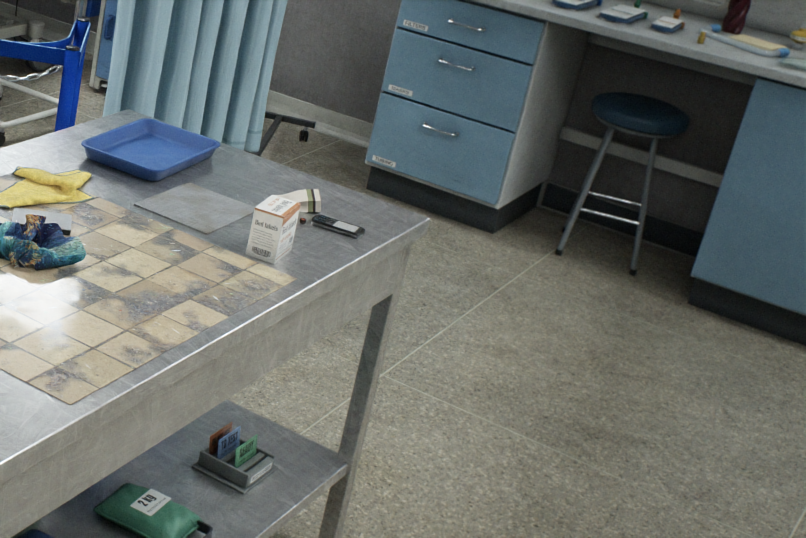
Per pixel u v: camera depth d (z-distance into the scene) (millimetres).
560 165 5706
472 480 3719
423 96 5370
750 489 3868
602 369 4434
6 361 2178
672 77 5368
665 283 5162
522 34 5083
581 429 4055
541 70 5160
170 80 4408
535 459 3863
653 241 5520
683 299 5044
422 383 4189
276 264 2663
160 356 2262
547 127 5465
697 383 4431
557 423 4069
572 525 3583
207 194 2945
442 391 4159
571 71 5468
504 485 3717
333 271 2667
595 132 5591
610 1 5281
